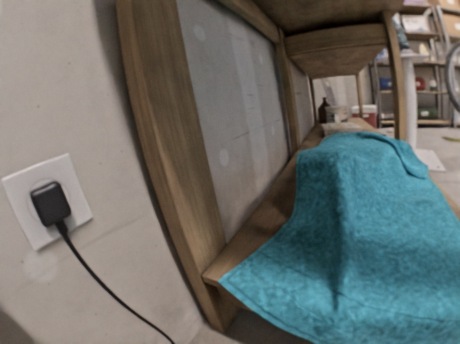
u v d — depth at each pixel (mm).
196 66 365
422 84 1661
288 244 305
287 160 992
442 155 902
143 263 264
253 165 606
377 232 260
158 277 286
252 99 604
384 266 197
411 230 233
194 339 345
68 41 156
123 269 233
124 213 242
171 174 236
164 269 299
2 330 72
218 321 331
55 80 154
